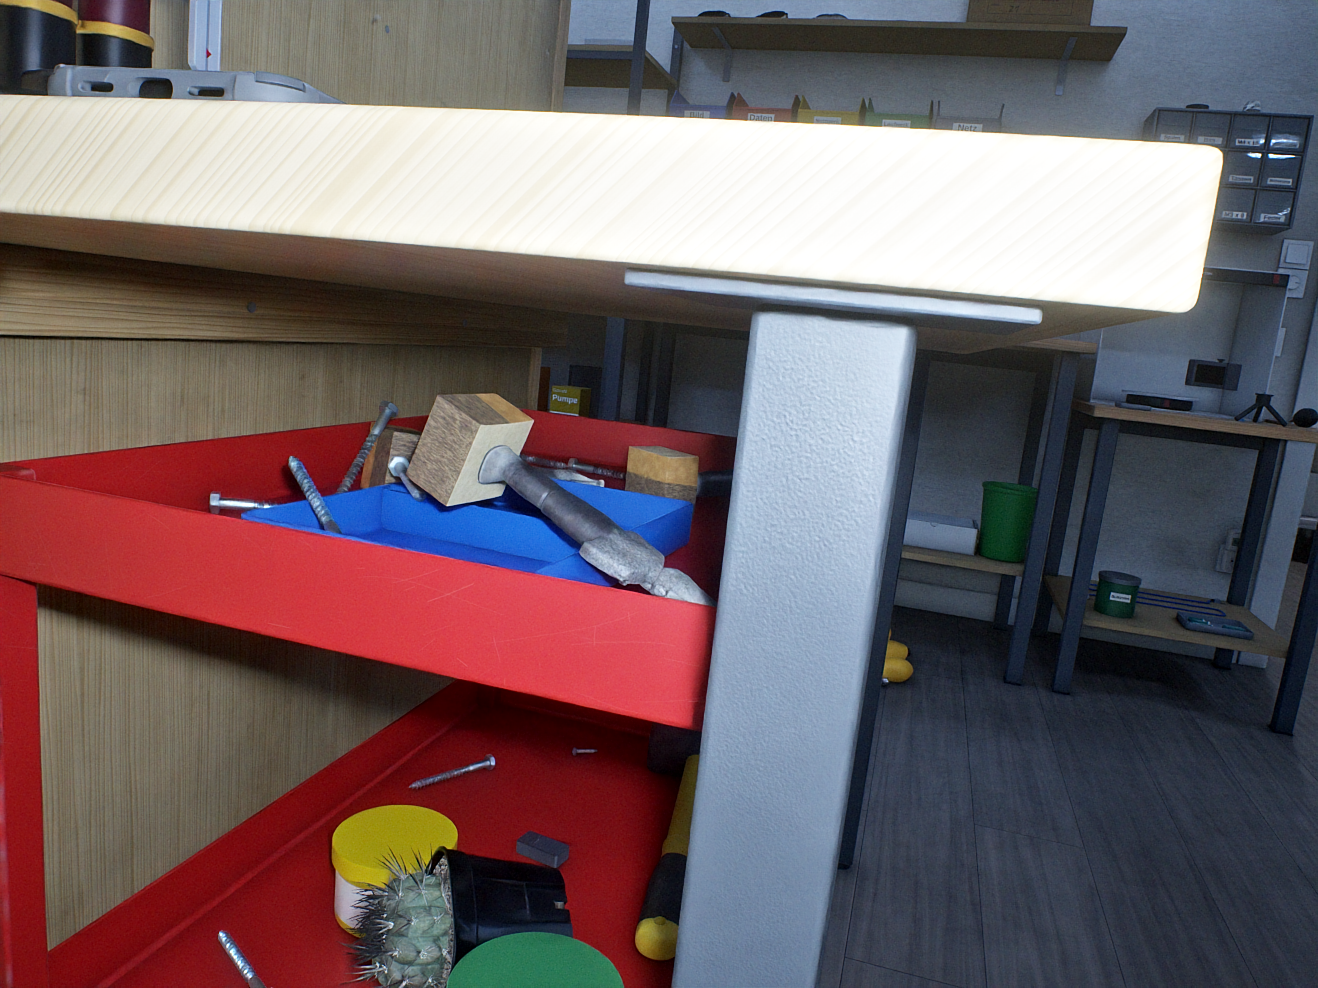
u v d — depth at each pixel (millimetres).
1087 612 2481
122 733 829
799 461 231
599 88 3161
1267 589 2792
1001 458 2969
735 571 240
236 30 833
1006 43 2678
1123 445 2864
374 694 1237
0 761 454
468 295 856
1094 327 250
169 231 258
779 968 252
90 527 417
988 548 2540
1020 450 2950
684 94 3085
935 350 1315
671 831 767
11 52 386
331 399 1053
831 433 228
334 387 1055
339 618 386
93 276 669
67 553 423
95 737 800
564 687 361
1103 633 2944
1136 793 1876
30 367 690
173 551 405
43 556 427
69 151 231
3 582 442
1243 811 1841
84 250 593
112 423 770
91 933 550
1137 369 2779
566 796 858
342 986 587
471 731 970
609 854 770
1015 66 2798
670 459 703
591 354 3303
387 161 207
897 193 178
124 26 420
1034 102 2797
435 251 228
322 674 1116
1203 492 2819
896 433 225
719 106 2822
